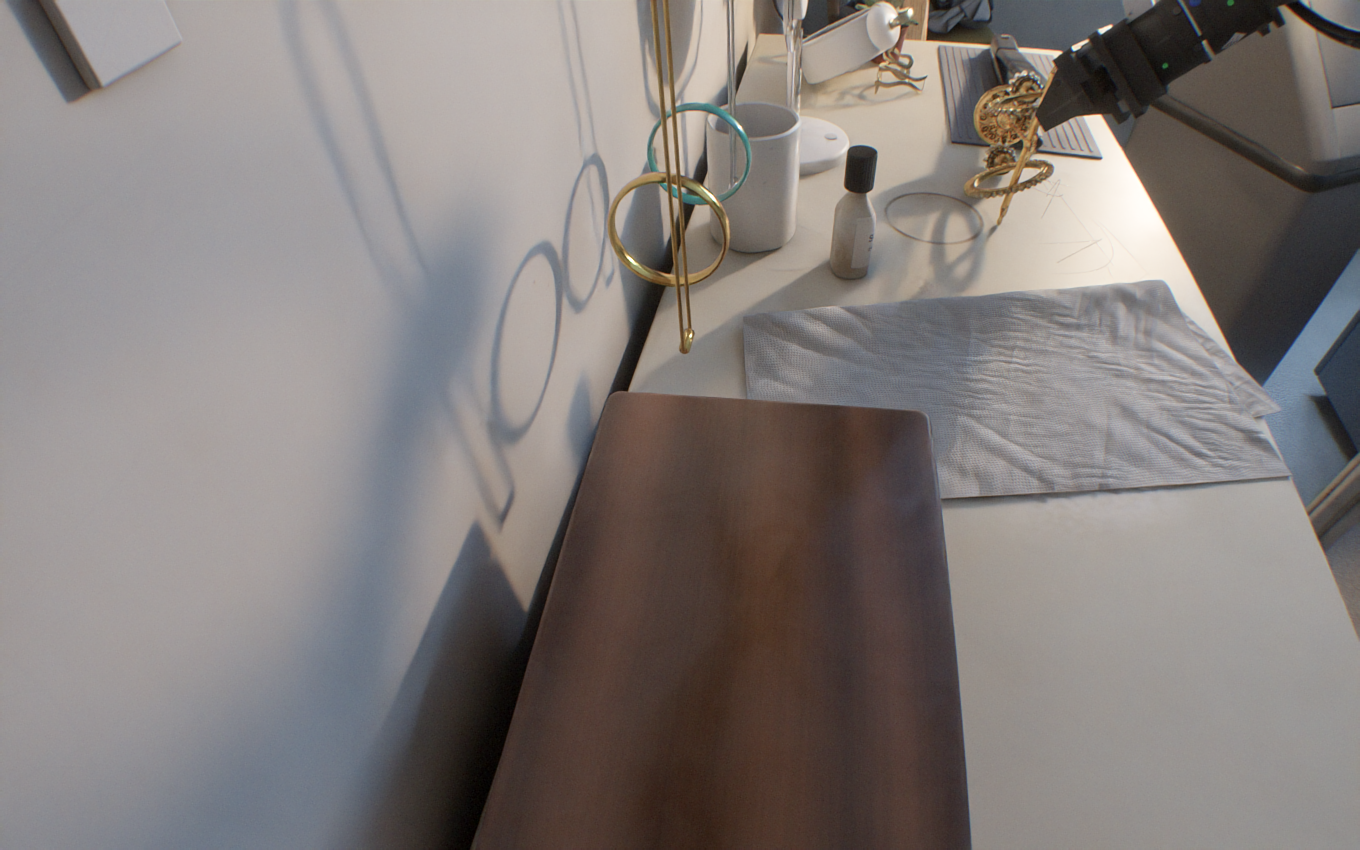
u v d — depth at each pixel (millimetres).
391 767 239
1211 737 284
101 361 120
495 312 290
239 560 162
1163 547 353
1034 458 398
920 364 457
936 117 728
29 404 106
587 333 413
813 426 295
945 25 1537
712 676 223
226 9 135
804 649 228
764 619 236
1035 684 310
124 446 127
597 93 379
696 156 678
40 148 102
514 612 345
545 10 297
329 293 186
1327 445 1316
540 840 191
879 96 772
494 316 290
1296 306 1155
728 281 536
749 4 930
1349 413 1281
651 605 242
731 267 549
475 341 276
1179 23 420
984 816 273
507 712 347
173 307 135
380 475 220
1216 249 1086
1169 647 315
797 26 592
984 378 445
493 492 308
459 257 255
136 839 132
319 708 197
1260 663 304
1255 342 1194
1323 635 309
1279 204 953
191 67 130
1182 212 1130
